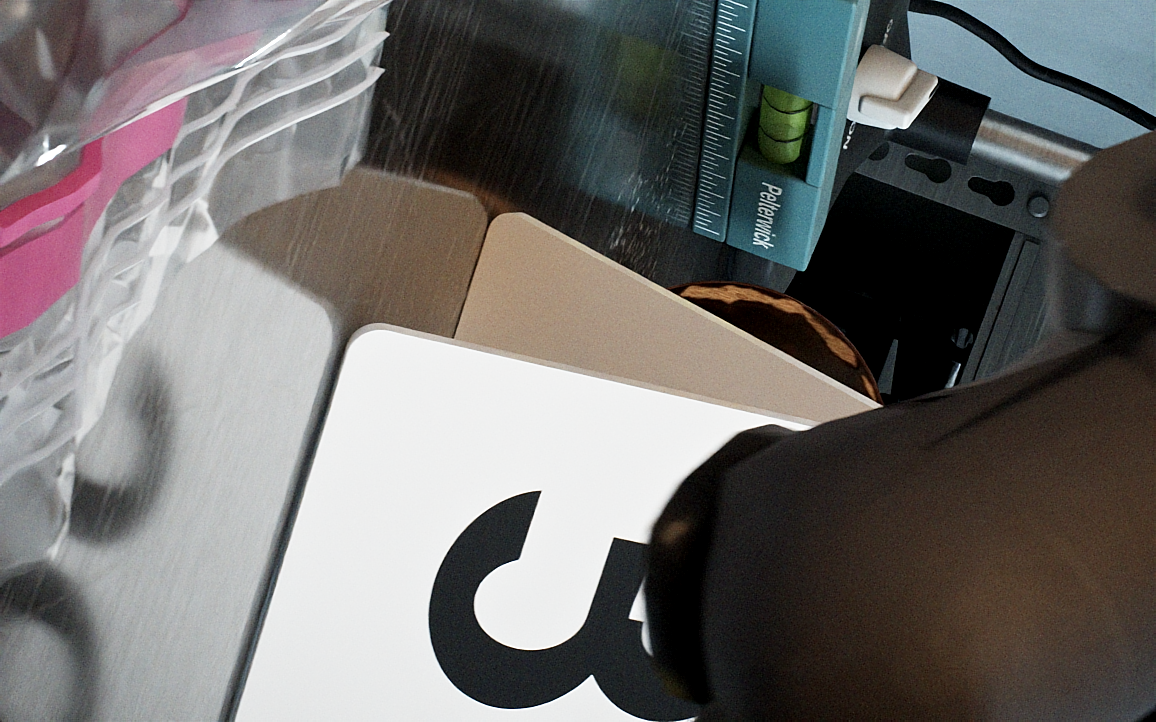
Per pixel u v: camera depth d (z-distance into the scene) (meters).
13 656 0.342
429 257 0.491
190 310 0.362
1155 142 0.112
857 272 2.128
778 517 0.096
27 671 0.350
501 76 0.495
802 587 0.094
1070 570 0.095
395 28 0.412
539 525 0.464
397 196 0.451
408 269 0.478
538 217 0.579
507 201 0.541
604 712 0.476
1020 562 0.094
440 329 0.522
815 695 0.094
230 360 0.389
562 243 0.522
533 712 0.474
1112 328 0.104
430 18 0.430
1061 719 0.095
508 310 0.529
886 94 0.912
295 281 0.408
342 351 0.452
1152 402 0.099
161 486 0.378
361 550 0.460
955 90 0.966
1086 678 0.095
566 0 0.527
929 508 0.094
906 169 1.687
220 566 0.425
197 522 0.403
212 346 0.378
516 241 0.527
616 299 0.515
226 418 0.398
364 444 0.454
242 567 0.439
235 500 0.420
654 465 0.464
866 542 0.094
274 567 0.460
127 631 0.388
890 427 0.097
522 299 0.527
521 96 0.518
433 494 0.459
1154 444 0.098
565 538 0.466
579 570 0.468
